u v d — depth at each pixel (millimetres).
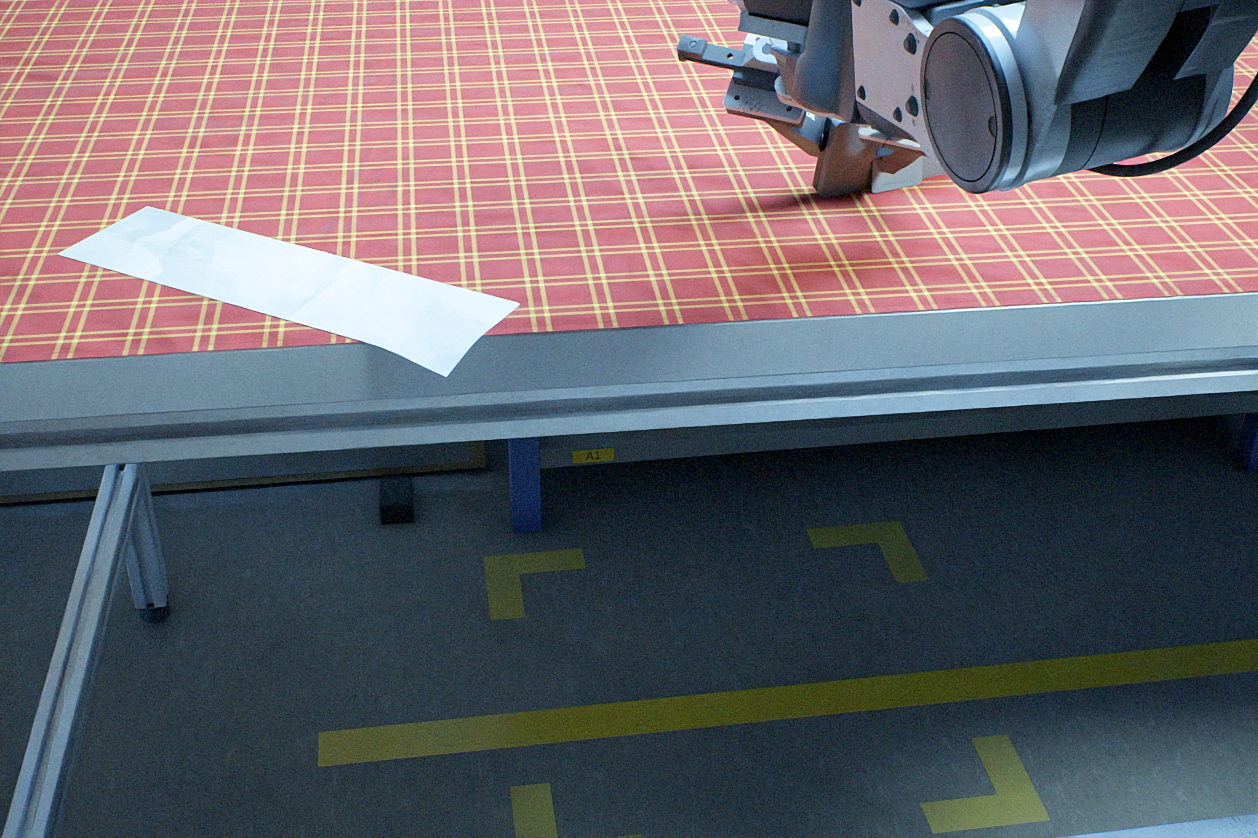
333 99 1004
